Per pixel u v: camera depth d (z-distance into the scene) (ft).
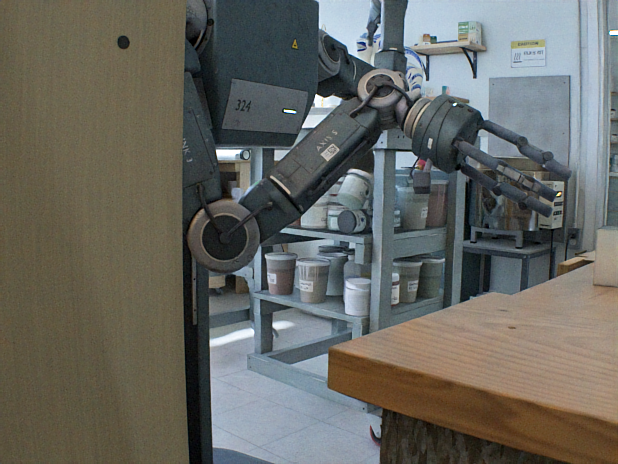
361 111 2.864
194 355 3.843
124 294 1.171
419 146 2.769
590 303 2.179
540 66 10.364
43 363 1.050
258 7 3.066
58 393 1.076
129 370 1.192
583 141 9.963
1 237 0.975
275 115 3.327
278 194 2.767
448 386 1.386
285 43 3.301
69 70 1.037
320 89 4.103
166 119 1.206
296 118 3.508
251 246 2.719
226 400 7.709
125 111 1.134
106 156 1.114
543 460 1.321
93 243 1.111
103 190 1.117
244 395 7.904
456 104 2.712
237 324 11.365
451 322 1.891
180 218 1.255
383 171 6.143
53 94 1.020
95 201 1.107
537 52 10.373
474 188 10.086
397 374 1.485
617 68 20.918
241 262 2.712
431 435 1.535
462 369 1.452
